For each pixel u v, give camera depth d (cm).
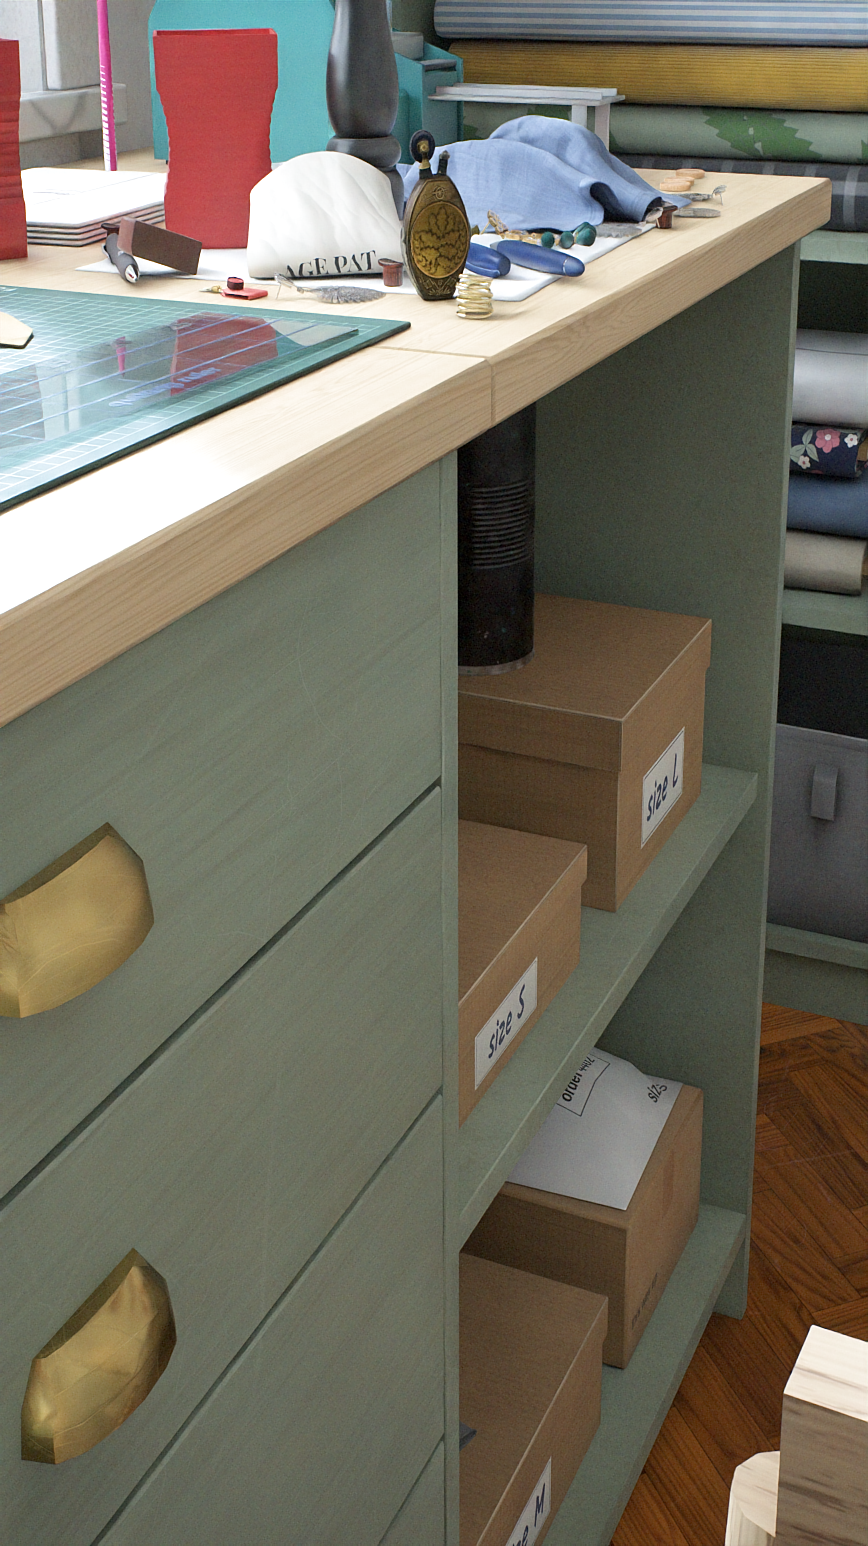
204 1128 78.9
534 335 98.4
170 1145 76.4
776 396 158.9
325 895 87.4
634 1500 164.5
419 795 97.3
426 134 104.2
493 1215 163.7
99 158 171.4
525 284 111.0
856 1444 31.0
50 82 168.0
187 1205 78.3
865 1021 234.5
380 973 93.9
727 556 164.6
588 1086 168.4
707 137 216.1
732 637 166.4
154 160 169.7
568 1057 127.2
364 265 112.1
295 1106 86.7
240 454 76.5
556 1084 125.5
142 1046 73.5
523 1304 152.3
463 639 147.4
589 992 134.5
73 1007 68.6
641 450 165.3
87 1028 69.7
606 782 142.4
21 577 62.4
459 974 119.1
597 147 134.0
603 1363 163.3
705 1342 182.7
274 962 83.1
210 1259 80.8
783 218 142.4
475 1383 144.1
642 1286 164.1
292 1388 90.1
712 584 165.9
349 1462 97.6
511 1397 142.8
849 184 210.7
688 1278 173.4
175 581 68.0
